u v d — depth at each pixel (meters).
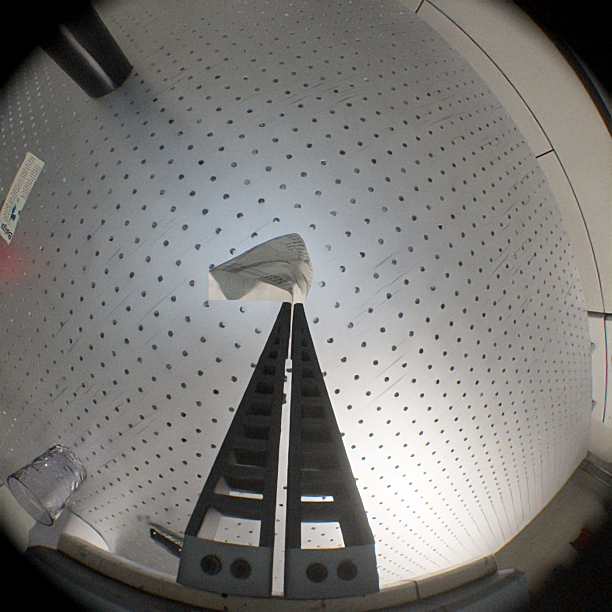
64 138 0.180
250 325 0.228
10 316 0.192
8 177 0.170
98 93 0.170
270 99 0.207
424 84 0.220
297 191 0.220
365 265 0.233
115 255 0.207
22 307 0.195
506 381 0.273
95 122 0.185
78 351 0.210
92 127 0.185
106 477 0.226
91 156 0.190
